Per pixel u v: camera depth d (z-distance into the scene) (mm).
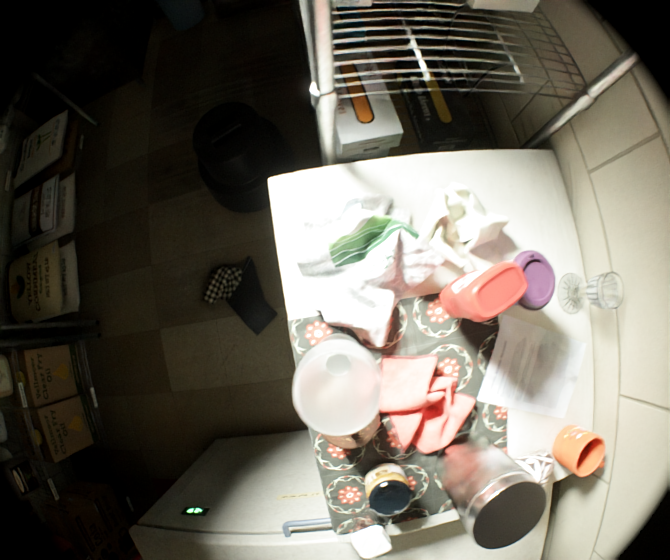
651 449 335
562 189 535
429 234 502
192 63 1521
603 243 465
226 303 1472
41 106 1142
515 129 662
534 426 520
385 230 488
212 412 1455
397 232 457
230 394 1458
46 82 931
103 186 1499
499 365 522
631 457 387
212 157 1089
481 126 825
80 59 999
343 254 509
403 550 600
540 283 413
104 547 970
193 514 732
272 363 1462
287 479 946
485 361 523
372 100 613
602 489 459
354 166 537
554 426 519
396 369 522
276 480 945
